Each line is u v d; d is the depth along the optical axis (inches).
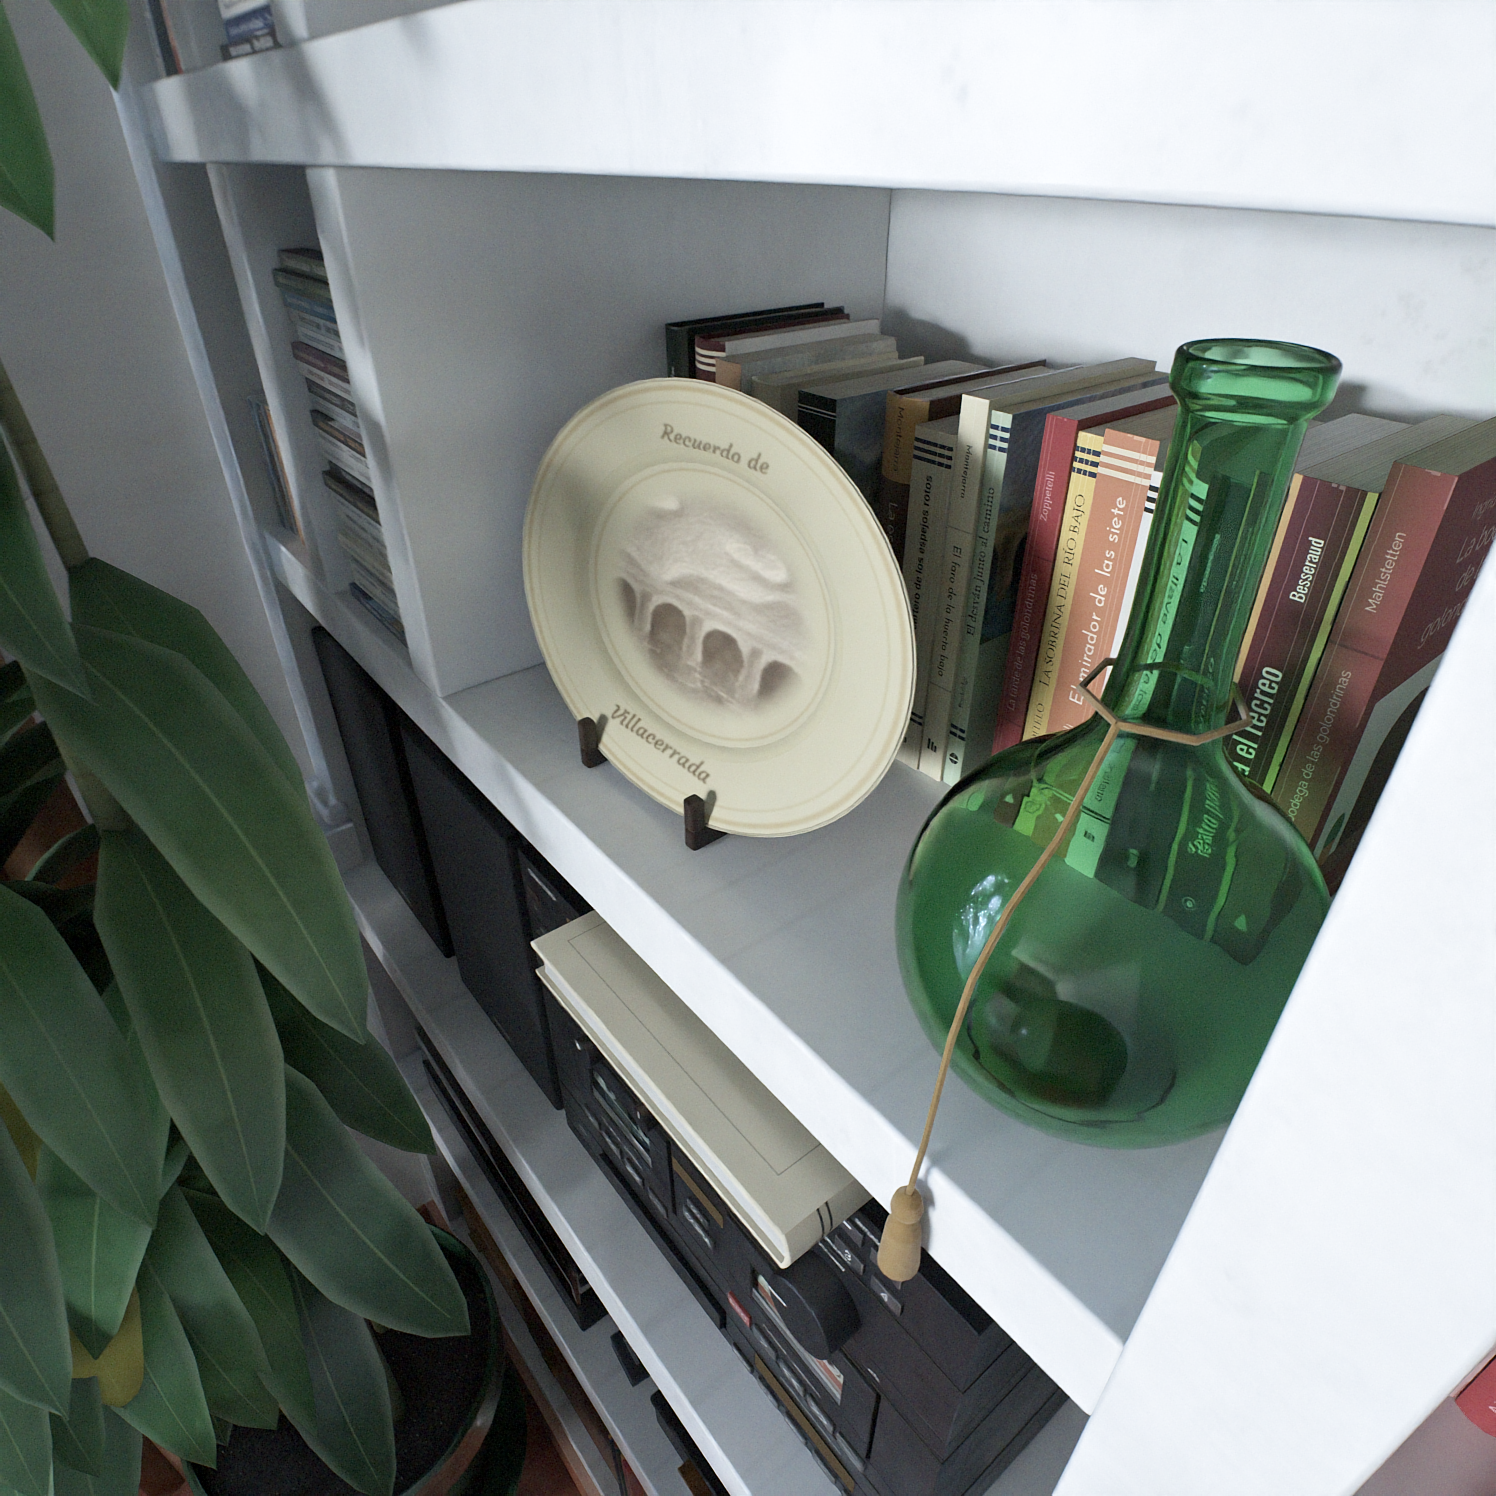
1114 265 20.07
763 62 7.89
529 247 18.86
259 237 22.26
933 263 23.64
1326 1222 7.21
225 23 19.50
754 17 7.79
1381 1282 7.00
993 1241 11.49
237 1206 19.22
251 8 17.98
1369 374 17.06
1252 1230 7.84
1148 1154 12.19
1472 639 5.11
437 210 17.50
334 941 17.84
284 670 36.79
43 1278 17.32
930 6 6.53
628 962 18.26
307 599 29.89
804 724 15.63
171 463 31.60
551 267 19.31
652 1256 25.63
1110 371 16.83
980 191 6.82
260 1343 24.53
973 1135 12.46
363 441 19.88
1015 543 16.50
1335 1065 6.69
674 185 20.18
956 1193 11.82
